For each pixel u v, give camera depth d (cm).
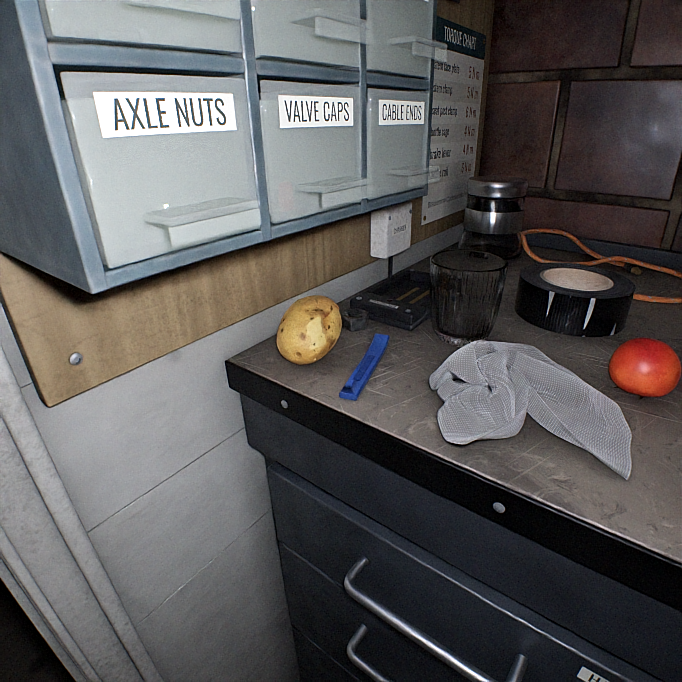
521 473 29.7
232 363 44.7
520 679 33.5
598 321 46.8
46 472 31.3
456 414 33.5
